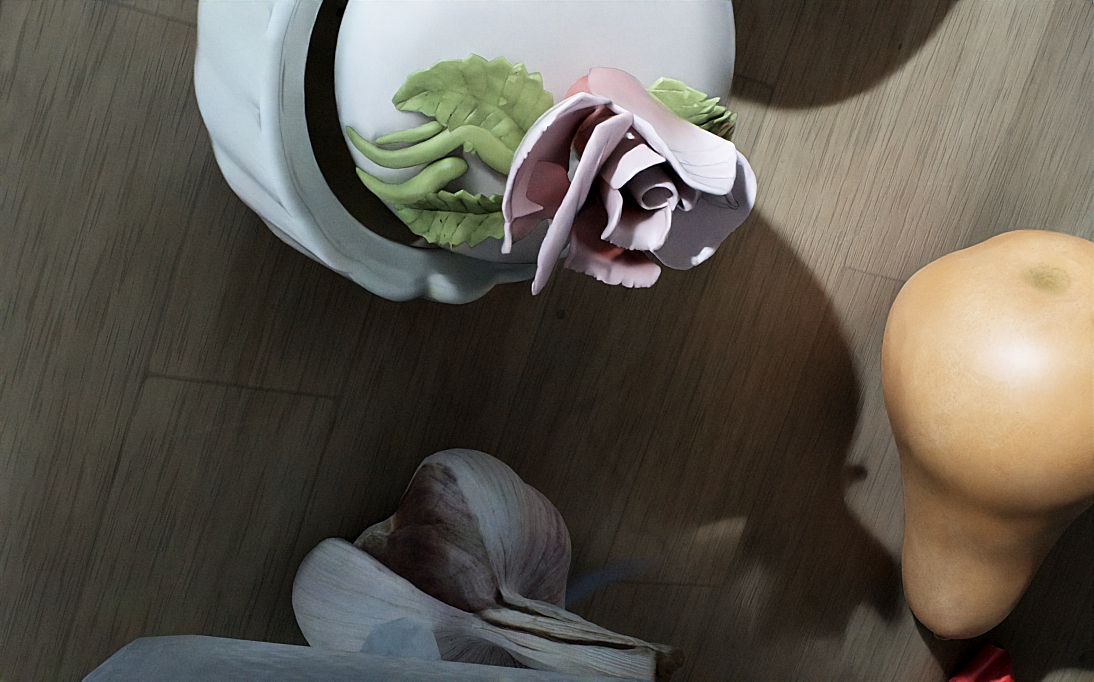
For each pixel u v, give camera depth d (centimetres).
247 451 31.7
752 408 39.9
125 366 29.6
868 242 40.3
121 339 29.3
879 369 42.3
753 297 38.6
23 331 28.2
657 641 40.8
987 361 37.2
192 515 31.5
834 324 40.6
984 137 41.6
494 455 35.5
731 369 39.0
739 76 35.9
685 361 38.0
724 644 42.4
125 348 29.4
